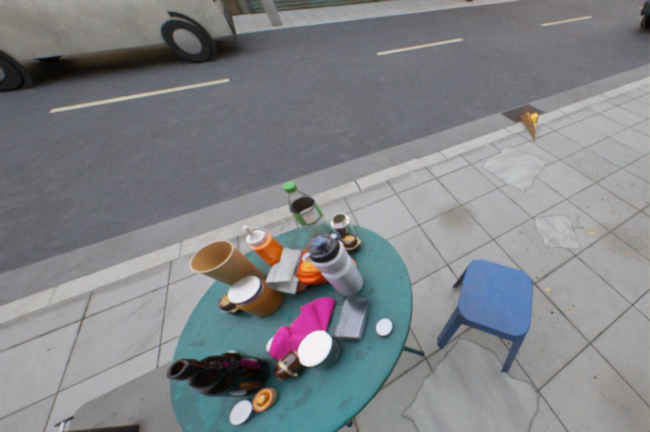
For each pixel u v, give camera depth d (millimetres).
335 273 518
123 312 1300
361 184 1974
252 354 535
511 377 1105
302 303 610
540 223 1704
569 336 1219
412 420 1006
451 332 994
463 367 1131
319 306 593
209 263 560
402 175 2054
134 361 1149
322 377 507
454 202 1843
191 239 1614
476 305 878
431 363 1142
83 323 1263
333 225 686
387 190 1932
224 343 550
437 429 988
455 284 1404
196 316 590
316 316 574
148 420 955
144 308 1314
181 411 471
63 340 1210
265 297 552
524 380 1097
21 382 1095
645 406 1036
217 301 614
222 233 1647
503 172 2079
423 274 1446
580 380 1098
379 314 592
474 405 1038
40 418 1012
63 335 1225
